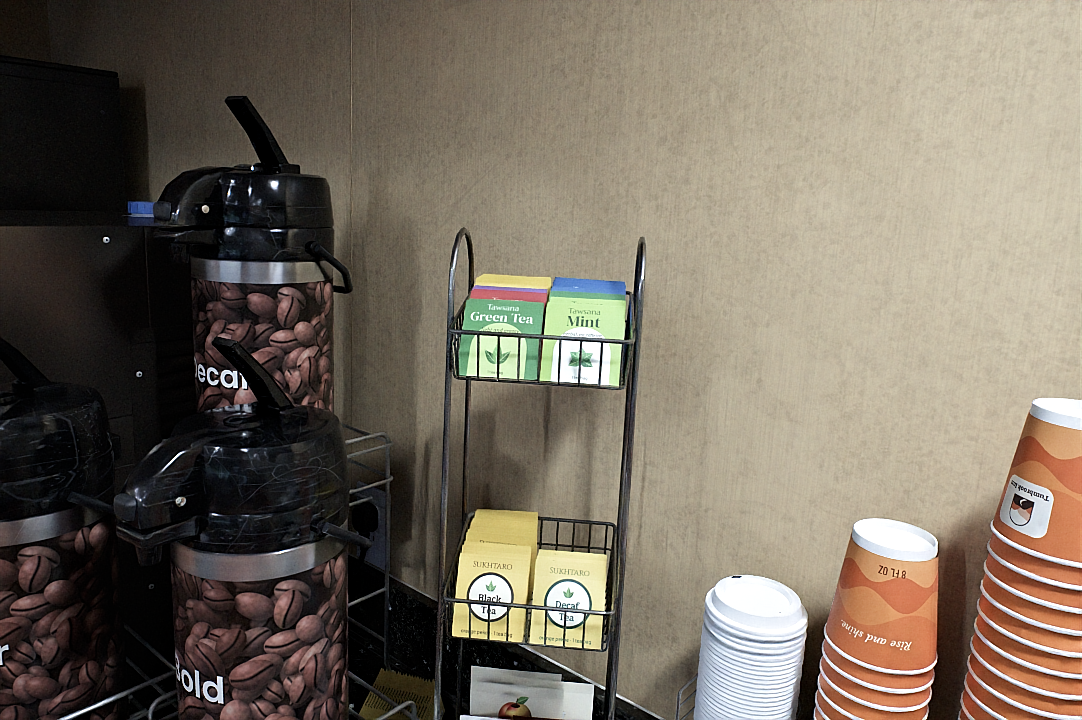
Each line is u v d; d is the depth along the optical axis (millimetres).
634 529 814
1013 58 550
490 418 931
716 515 749
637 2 736
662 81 729
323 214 853
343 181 1056
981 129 568
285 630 659
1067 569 475
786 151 662
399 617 1063
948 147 583
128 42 1409
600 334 641
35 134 1259
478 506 963
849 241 638
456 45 892
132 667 922
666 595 798
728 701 635
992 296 577
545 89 818
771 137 669
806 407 678
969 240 582
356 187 1040
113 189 1363
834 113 633
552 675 806
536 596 686
